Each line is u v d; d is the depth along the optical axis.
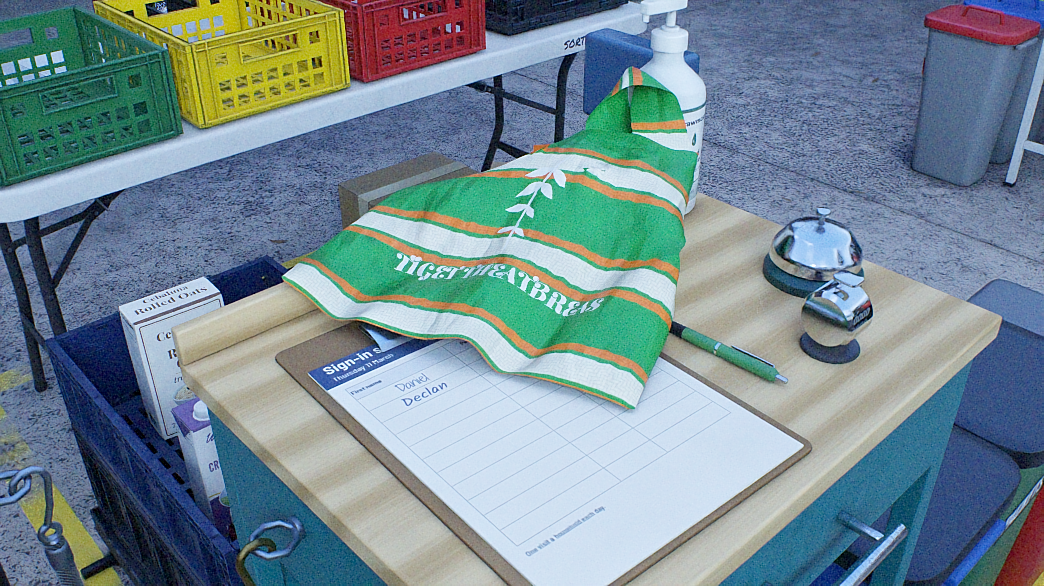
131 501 1.339
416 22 1.792
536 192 0.779
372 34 1.734
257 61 1.595
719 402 0.653
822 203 3.002
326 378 0.677
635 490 0.579
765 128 3.546
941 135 3.086
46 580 1.685
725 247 0.854
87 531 1.791
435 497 0.577
